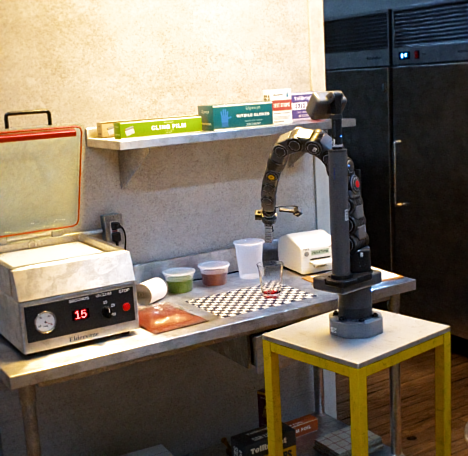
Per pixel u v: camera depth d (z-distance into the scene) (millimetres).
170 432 3193
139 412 3105
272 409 2424
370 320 2325
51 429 2921
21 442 2867
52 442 2930
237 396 3341
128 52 2870
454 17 4208
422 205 4589
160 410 3154
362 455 2169
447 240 4462
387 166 4793
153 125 2719
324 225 3437
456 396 4086
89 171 2856
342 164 2167
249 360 2687
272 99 2947
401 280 2924
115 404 3045
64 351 2352
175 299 2846
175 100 2995
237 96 3134
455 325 4510
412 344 2259
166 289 2842
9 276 2299
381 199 4885
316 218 3417
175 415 3194
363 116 4910
